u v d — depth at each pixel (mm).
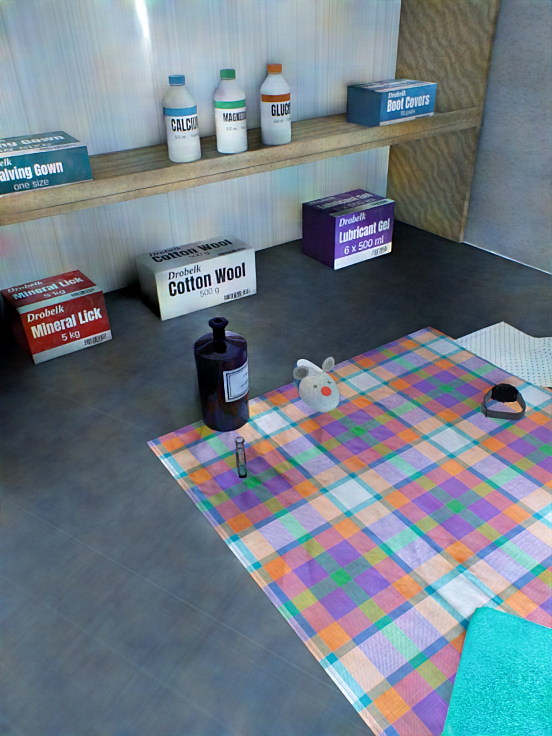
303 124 1863
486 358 1435
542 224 1799
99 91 1554
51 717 771
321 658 824
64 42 1463
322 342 1528
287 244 2090
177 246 1723
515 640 824
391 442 1194
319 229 1894
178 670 816
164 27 1575
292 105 1885
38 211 1239
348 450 1178
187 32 1613
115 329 1613
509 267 1878
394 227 2200
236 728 752
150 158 1562
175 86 1444
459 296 1722
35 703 786
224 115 1530
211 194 1861
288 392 1347
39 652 844
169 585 929
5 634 869
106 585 933
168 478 1127
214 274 1668
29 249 1627
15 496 1099
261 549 981
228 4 1642
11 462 1177
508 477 1105
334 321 1619
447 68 1875
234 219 1946
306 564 953
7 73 1426
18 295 1479
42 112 1501
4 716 774
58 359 1492
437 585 916
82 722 764
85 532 1023
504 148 1823
